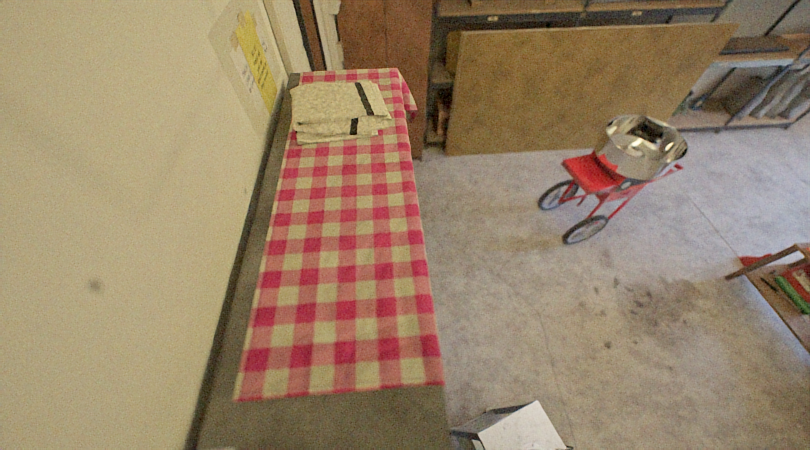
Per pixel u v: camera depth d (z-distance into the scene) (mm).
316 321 451
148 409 327
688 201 2953
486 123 3032
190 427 391
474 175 3159
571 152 3365
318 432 373
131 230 321
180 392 377
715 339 2197
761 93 3118
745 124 3474
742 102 3416
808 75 3172
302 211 573
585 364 2101
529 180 3117
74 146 268
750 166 3235
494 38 2417
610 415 1926
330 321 452
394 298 473
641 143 2205
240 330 445
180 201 401
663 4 2364
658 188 3052
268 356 424
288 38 958
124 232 313
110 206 299
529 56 2550
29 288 227
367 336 439
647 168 1908
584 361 2112
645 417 1920
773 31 3084
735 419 1914
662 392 2001
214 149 491
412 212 568
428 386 403
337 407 389
